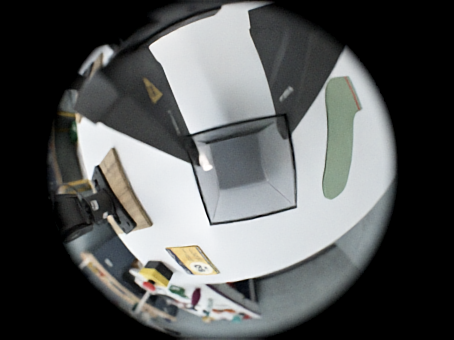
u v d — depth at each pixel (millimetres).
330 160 127
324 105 115
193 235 178
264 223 160
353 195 133
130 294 644
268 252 172
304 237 159
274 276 1274
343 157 122
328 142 123
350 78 90
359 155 118
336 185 132
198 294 330
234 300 427
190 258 188
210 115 138
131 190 172
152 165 160
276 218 156
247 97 129
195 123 142
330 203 142
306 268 1095
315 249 164
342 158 123
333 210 144
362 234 289
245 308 439
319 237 157
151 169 161
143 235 198
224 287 468
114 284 598
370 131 103
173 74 129
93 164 182
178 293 378
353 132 113
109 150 153
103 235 1118
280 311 645
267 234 163
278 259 175
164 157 155
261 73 119
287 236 161
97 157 175
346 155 121
